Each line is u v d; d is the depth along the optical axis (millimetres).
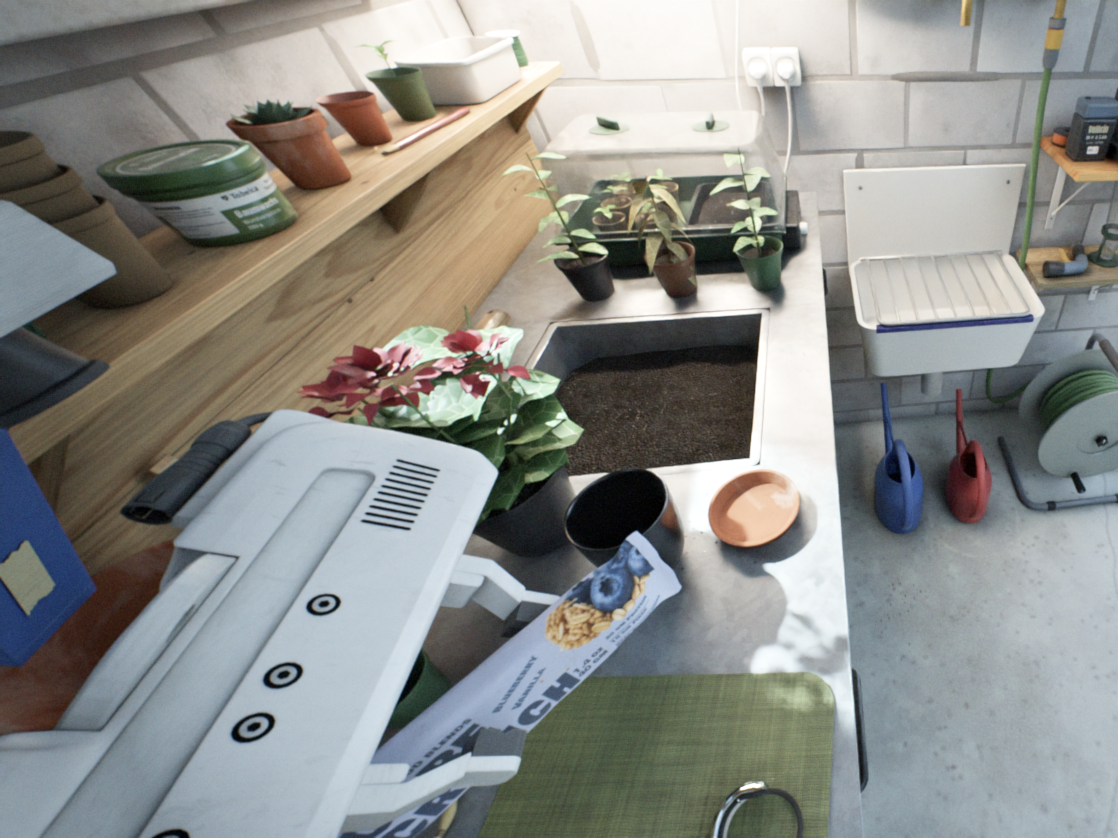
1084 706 1186
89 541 375
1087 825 1032
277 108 471
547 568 498
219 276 392
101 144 430
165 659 145
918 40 1024
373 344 620
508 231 905
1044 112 1158
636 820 361
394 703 175
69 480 368
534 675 218
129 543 396
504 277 878
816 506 555
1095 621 1328
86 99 423
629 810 365
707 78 1019
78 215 330
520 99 789
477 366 422
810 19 975
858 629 1303
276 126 462
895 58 1041
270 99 567
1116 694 1205
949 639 1289
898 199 1243
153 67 469
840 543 524
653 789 374
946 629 1307
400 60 686
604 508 473
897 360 1218
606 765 384
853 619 1321
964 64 1066
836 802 372
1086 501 1573
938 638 1290
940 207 1273
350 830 166
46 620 133
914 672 1232
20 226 89
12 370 89
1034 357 1718
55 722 295
